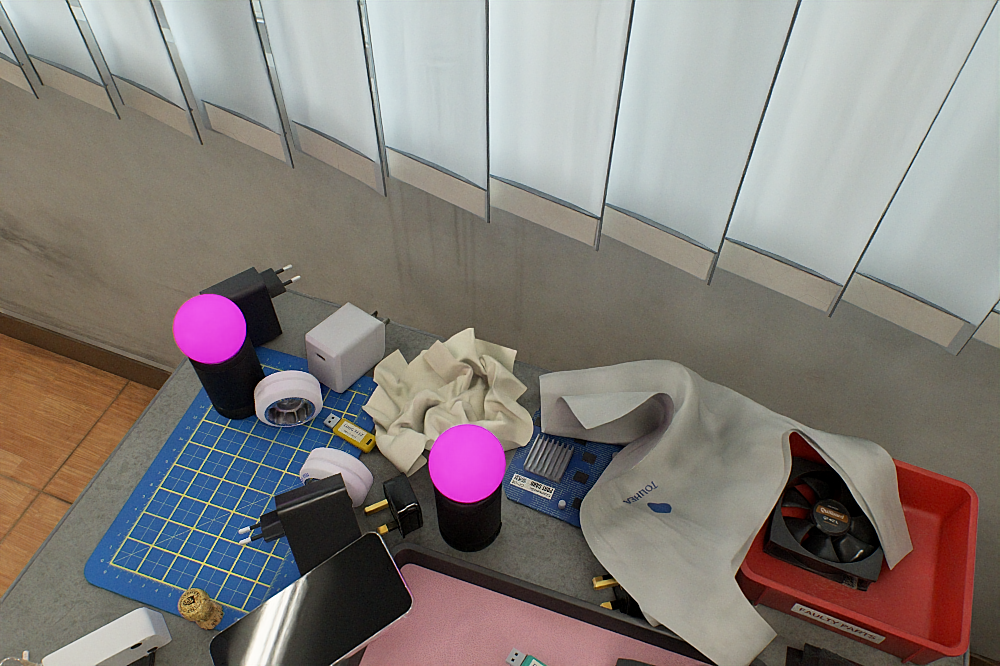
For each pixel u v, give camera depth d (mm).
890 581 683
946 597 652
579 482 738
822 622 649
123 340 1582
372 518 718
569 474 743
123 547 697
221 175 1059
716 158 665
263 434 766
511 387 777
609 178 745
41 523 1510
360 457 756
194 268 1268
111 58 868
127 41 830
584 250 918
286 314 859
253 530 707
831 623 639
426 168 806
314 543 650
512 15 649
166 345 1526
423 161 803
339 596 634
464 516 639
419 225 990
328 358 756
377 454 758
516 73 690
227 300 698
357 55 710
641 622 633
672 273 894
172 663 641
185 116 860
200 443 760
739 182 664
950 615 634
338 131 812
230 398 744
